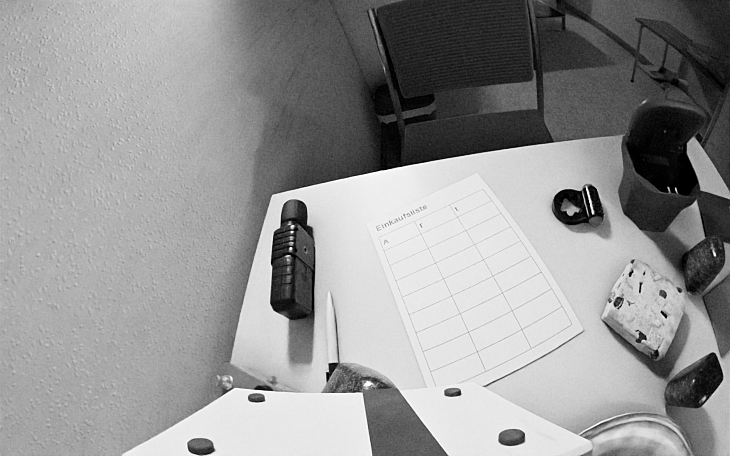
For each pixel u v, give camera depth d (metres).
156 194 0.273
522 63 0.568
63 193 0.169
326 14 0.933
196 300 0.308
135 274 0.236
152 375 0.227
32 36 0.110
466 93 1.325
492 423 0.055
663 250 0.173
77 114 0.179
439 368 0.220
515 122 0.670
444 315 0.244
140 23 0.236
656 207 0.166
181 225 0.304
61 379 0.135
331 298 0.294
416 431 0.052
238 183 0.412
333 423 0.066
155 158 0.274
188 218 0.315
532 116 0.659
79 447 0.123
